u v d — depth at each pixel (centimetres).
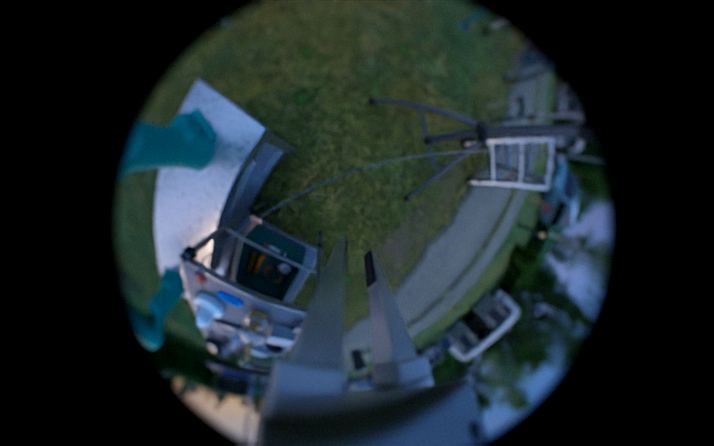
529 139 36.6
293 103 48.8
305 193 73.6
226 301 23.1
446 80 58.0
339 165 72.6
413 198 96.5
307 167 67.8
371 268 9.0
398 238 108.3
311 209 78.7
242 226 51.3
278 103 46.0
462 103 69.5
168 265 23.3
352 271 109.4
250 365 32.6
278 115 49.4
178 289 24.0
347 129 64.5
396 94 59.7
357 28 28.9
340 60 41.1
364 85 53.5
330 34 29.1
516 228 254.2
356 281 116.2
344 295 120.7
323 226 85.7
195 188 22.6
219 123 18.6
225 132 20.8
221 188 27.0
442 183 98.8
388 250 110.6
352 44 36.2
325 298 5.0
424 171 89.5
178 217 21.9
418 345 454.3
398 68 50.0
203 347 108.7
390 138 73.1
